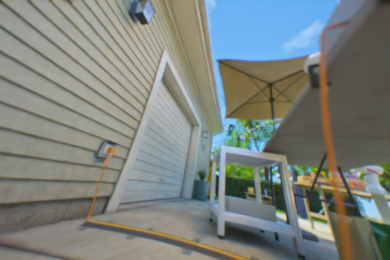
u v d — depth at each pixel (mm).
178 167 3406
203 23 2668
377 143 893
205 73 3537
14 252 633
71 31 1063
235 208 1143
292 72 2456
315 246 1434
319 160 1334
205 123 5322
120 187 1412
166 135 2763
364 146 950
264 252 939
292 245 1261
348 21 444
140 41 1722
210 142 6457
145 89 1789
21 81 842
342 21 470
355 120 711
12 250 648
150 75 1881
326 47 530
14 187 837
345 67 467
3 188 806
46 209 970
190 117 3935
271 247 1070
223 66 2302
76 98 1076
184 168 3794
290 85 2461
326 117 370
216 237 1018
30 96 876
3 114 794
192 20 2541
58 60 985
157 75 1981
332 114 686
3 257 597
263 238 1256
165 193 2808
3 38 803
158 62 2082
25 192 871
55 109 970
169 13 2391
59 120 980
